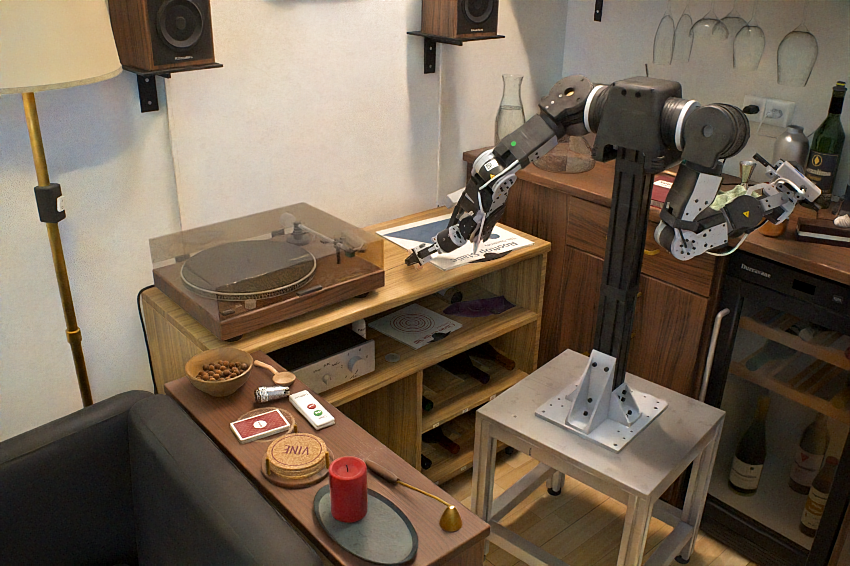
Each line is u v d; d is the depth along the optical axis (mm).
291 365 1734
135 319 1834
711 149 1376
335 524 1085
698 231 1468
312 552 1002
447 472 2175
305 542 1022
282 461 1175
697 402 1834
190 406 1357
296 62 1891
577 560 1991
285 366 1729
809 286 1648
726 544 2022
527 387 1888
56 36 1177
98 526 1368
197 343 1592
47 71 1179
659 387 1894
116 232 1731
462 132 2349
